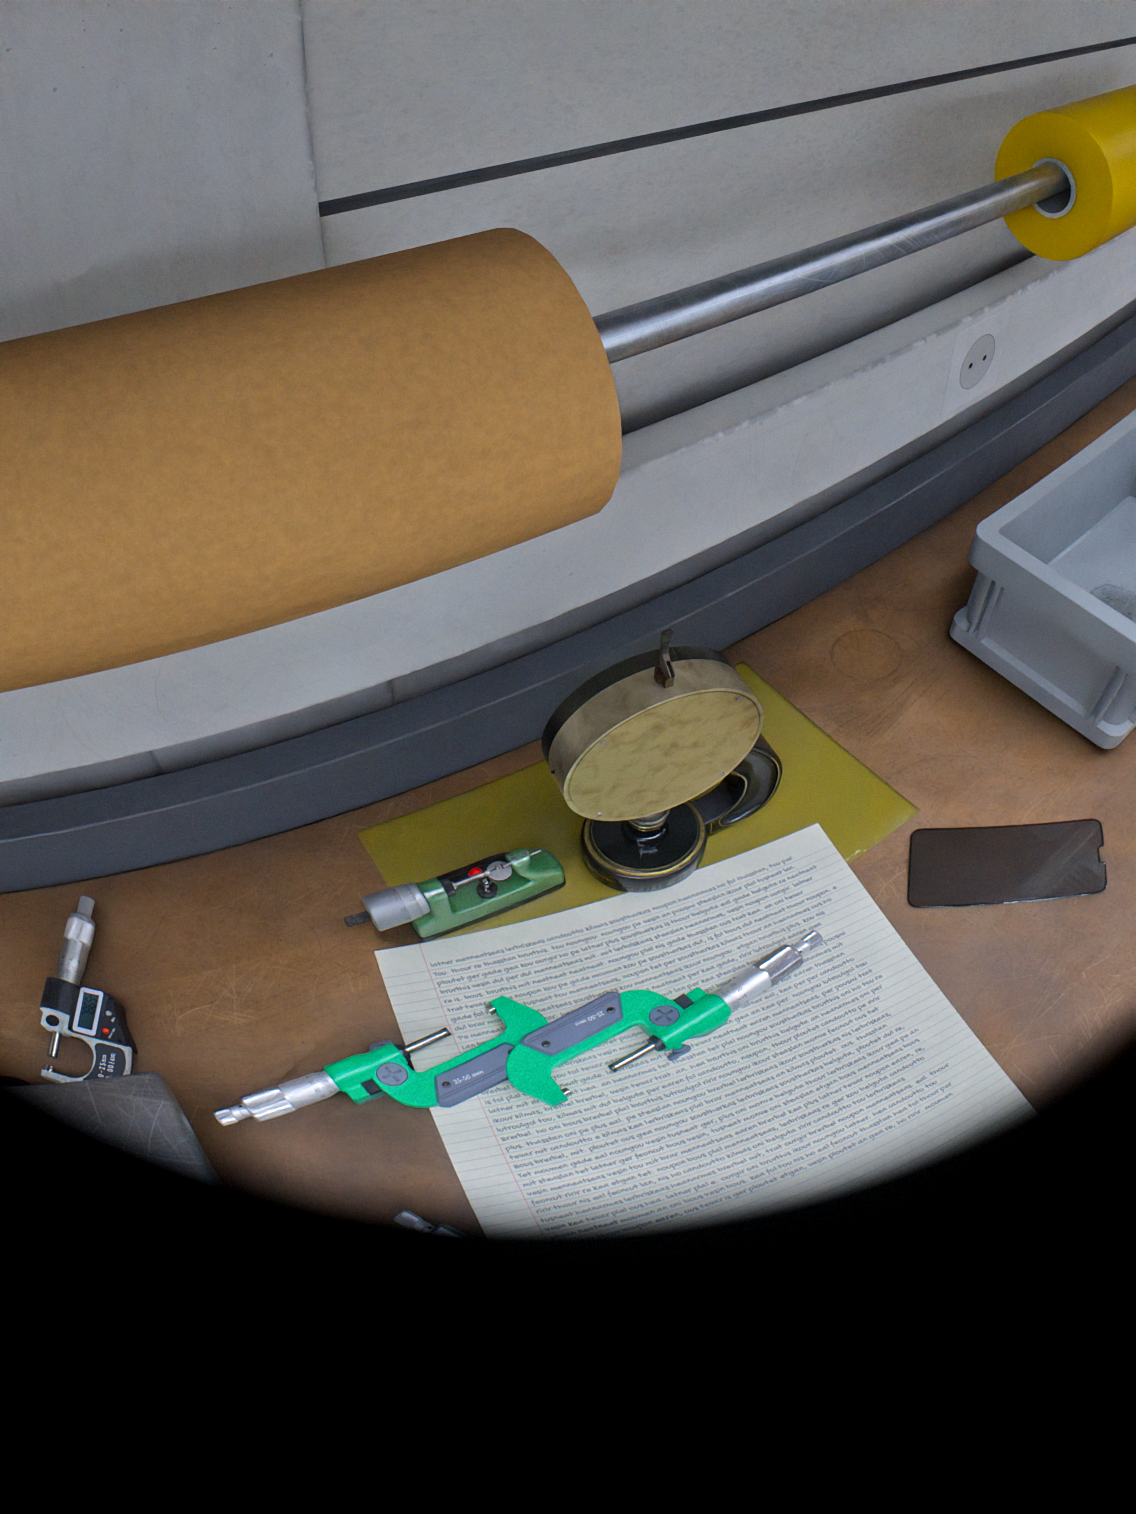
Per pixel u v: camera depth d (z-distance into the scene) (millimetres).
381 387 308
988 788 516
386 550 306
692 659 464
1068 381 903
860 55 656
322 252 489
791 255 458
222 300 328
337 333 316
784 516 775
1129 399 955
